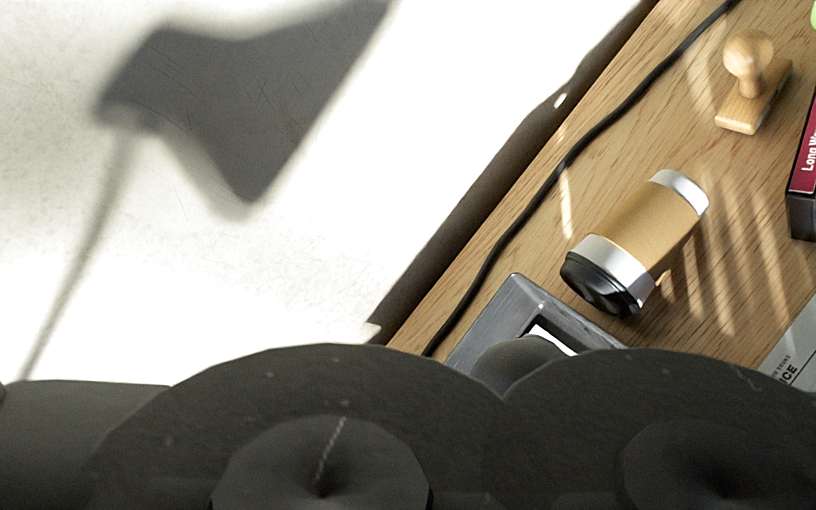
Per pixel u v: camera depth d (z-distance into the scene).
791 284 0.443
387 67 0.458
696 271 0.479
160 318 0.450
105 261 0.402
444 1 0.459
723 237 0.478
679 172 0.465
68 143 0.352
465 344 0.487
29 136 0.338
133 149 0.376
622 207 0.470
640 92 0.551
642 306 0.490
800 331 0.430
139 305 0.434
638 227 0.452
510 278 0.482
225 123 0.403
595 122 0.568
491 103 0.545
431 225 0.580
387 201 0.529
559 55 0.567
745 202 0.478
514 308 0.506
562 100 0.603
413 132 0.507
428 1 0.450
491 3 0.487
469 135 0.549
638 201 0.463
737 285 0.461
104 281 0.409
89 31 0.330
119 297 0.421
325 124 0.451
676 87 0.540
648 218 0.453
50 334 0.405
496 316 0.495
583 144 0.561
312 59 0.418
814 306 0.431
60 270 0.387
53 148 0.349
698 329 0.463
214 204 0.429
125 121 0.365
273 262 0.487
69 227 0.377
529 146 0.609
